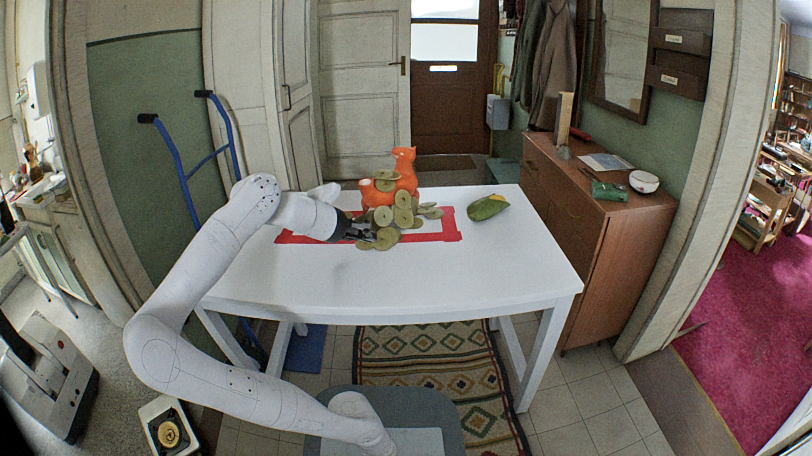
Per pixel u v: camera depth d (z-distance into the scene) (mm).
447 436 644
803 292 1220
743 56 602
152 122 536
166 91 679
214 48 883
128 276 435
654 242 949
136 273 475
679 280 925
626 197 881
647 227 907
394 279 641
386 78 2487
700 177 797
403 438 616
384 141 2709
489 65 3133
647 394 952
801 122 3848
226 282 536
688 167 862
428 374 1120
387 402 732
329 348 1172
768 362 867
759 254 1744
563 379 1099
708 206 794
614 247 908
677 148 911
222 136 1036
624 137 1217
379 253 719
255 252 655
